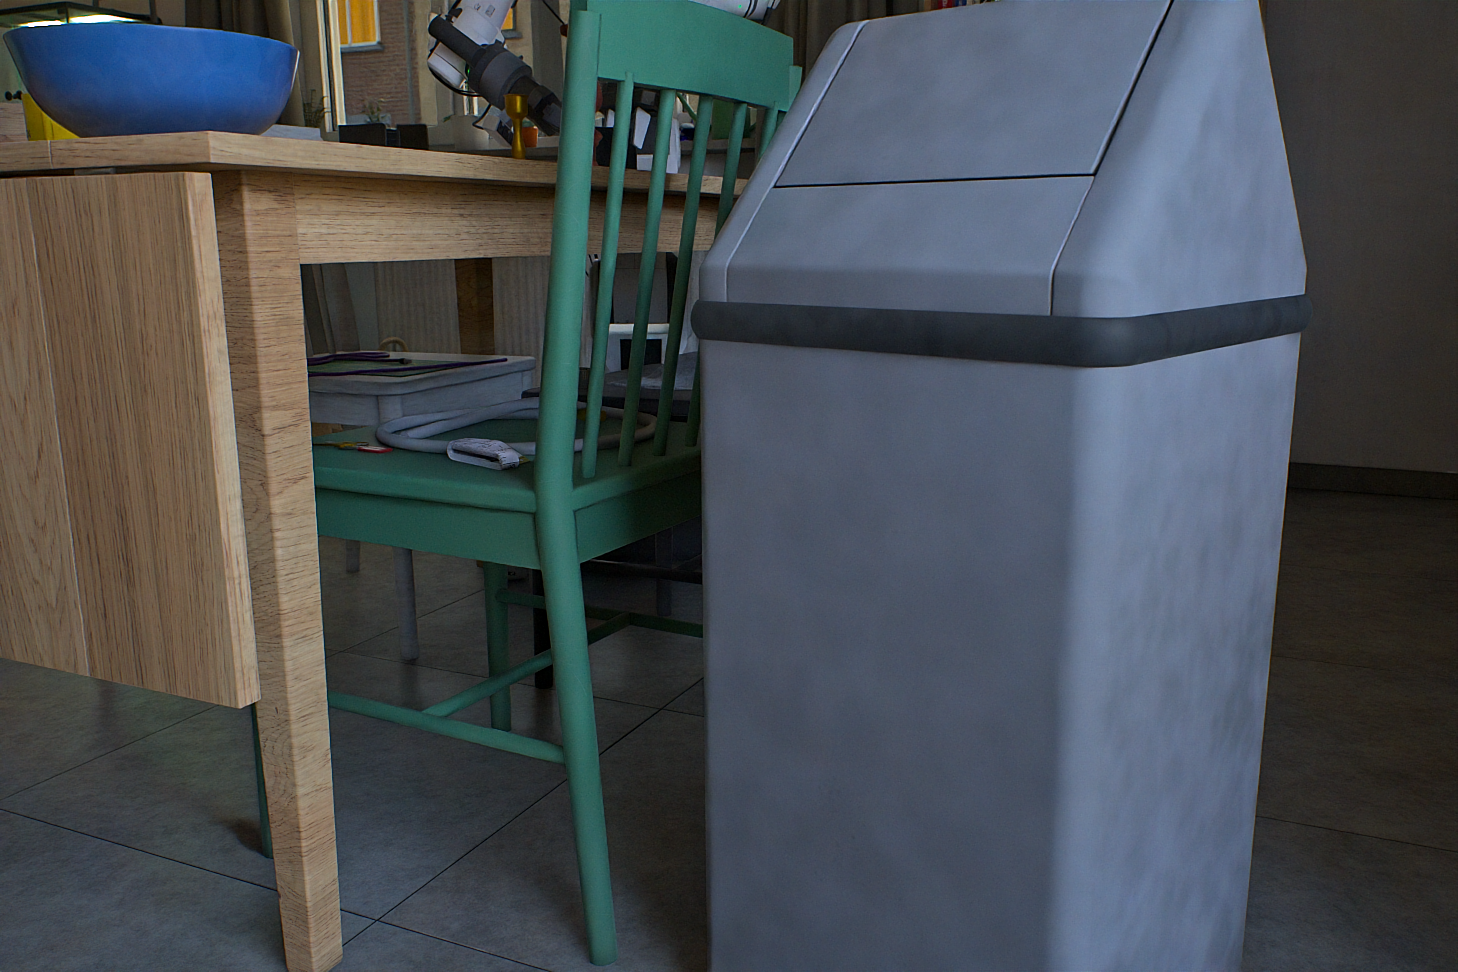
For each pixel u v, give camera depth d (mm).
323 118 4452
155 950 1166
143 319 885
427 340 4220
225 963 1144
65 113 1057
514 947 1167
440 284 4149
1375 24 2943
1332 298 3099
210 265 864
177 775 1545
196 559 911
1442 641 2016
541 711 1745
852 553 864
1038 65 836
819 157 912
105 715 1740
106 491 939
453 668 1921
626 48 1003
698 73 1085
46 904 1248
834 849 923
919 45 922
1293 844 1353
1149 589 801
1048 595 765
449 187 1191
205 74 1047
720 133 3574
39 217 911
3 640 1034
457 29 1970
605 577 2426
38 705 1779
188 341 870
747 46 1161
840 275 831
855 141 899
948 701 830
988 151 815
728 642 963
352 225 1075
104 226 883
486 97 2007
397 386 1868
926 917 874
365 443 1286
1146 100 763
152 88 1032
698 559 1772
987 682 806
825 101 947
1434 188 2957
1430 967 1126
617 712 1739
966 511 795
